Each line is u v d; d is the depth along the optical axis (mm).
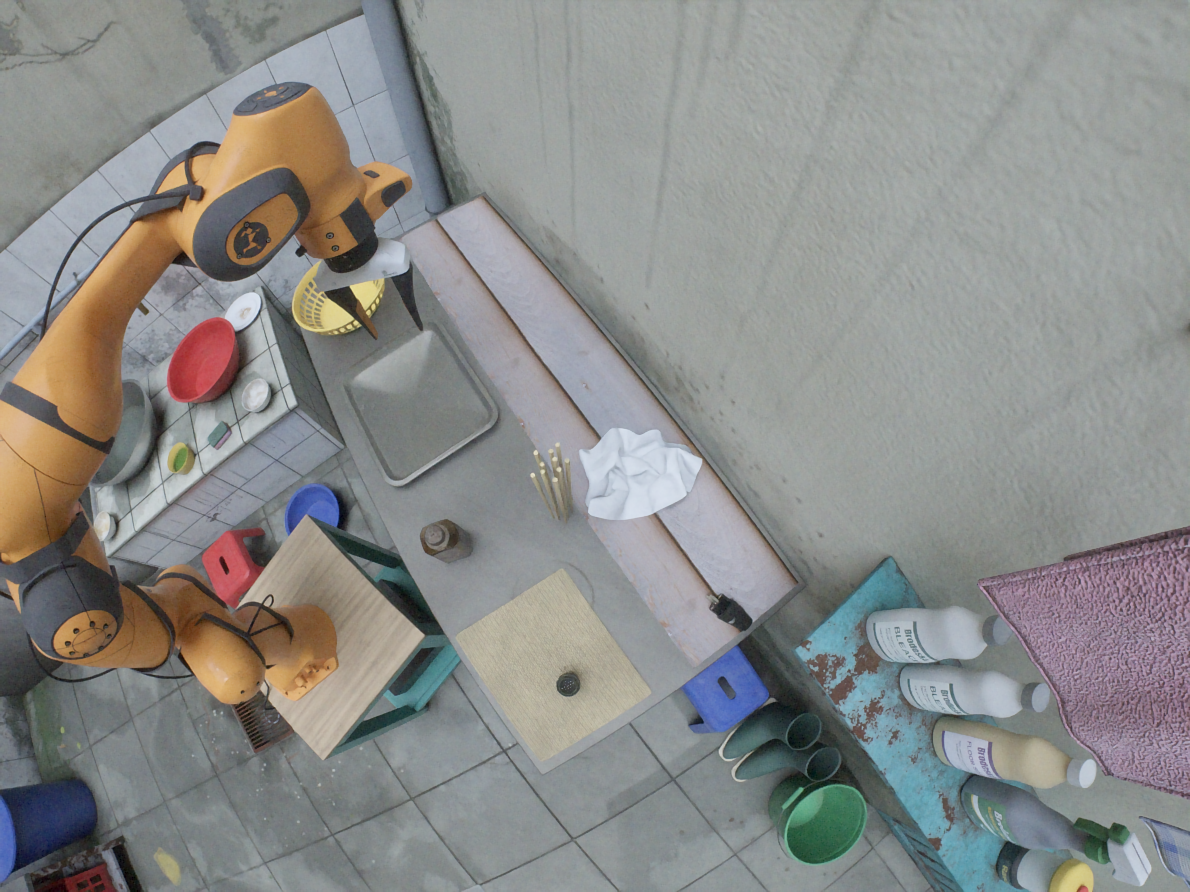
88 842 1043
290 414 1411
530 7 549
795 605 1007
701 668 804
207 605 554
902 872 1135
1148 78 114
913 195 309
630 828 1282
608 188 731
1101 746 183
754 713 1401
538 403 986
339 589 912
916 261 345
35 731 1196
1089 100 147
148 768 1227
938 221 302
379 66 1165
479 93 898
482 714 1430
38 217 741
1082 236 198
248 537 1626
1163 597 128
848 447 580
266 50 893
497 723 1420
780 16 292
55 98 586
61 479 238
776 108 371
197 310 1424
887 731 507
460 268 1116
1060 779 283
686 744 1392
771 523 909
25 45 463
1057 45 144
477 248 1139
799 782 1241
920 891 1091
